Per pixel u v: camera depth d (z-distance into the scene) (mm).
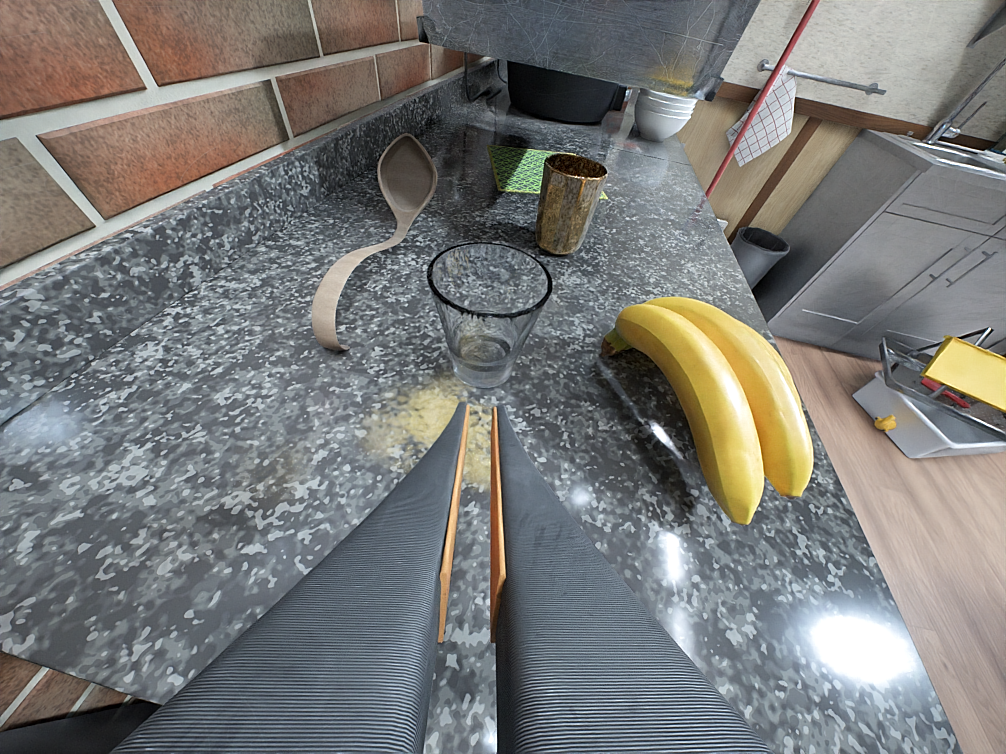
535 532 71
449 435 107
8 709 272
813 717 167
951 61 1220
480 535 204
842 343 1781
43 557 169
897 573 1070
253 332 284
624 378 304
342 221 417
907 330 1592
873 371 1739
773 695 171
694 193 646
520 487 85
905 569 1082
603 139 813
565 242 402
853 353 1812
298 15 379
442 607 64
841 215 1417
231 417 232
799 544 225
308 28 396
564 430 260
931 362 1324
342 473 217
